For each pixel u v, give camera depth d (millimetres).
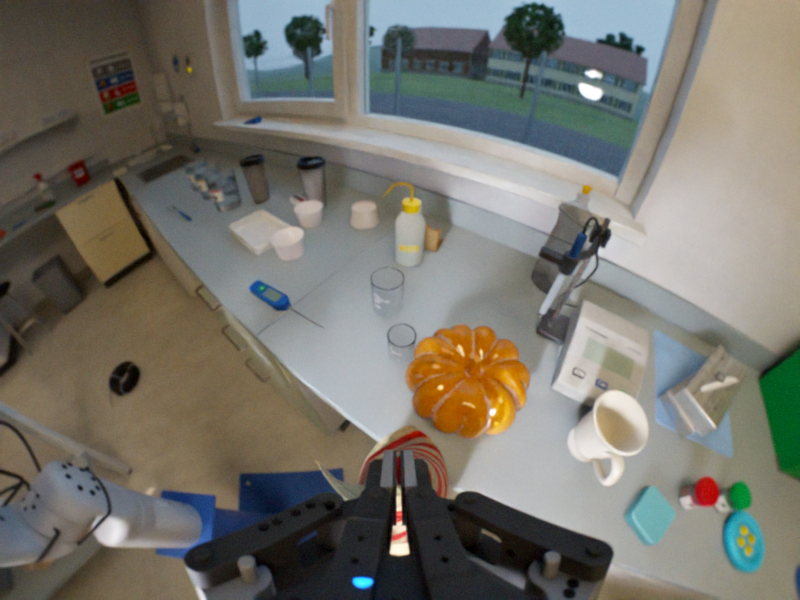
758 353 415
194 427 1094
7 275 1052
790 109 190
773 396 338
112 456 860
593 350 450
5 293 894
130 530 192
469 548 76
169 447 989
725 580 148
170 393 1199
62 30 763
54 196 1220
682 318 547
